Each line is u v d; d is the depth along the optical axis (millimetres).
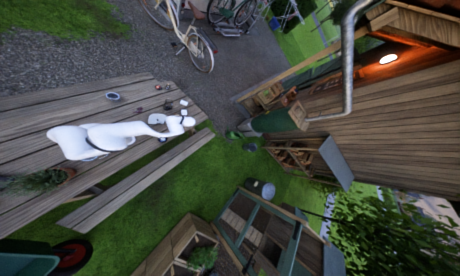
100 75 1403
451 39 744
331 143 1932
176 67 2009
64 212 1063
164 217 1488
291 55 5806
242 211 2201
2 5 1091
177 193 1629
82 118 770
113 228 1217
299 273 1335
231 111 2570
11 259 731
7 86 1023
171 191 1591
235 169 2310
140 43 1744
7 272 719
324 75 2912
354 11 810
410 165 1590
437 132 1196
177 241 1294
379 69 1460
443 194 1636
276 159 2949
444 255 1584
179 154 1348
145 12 1885
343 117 1595
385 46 2381
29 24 1165
